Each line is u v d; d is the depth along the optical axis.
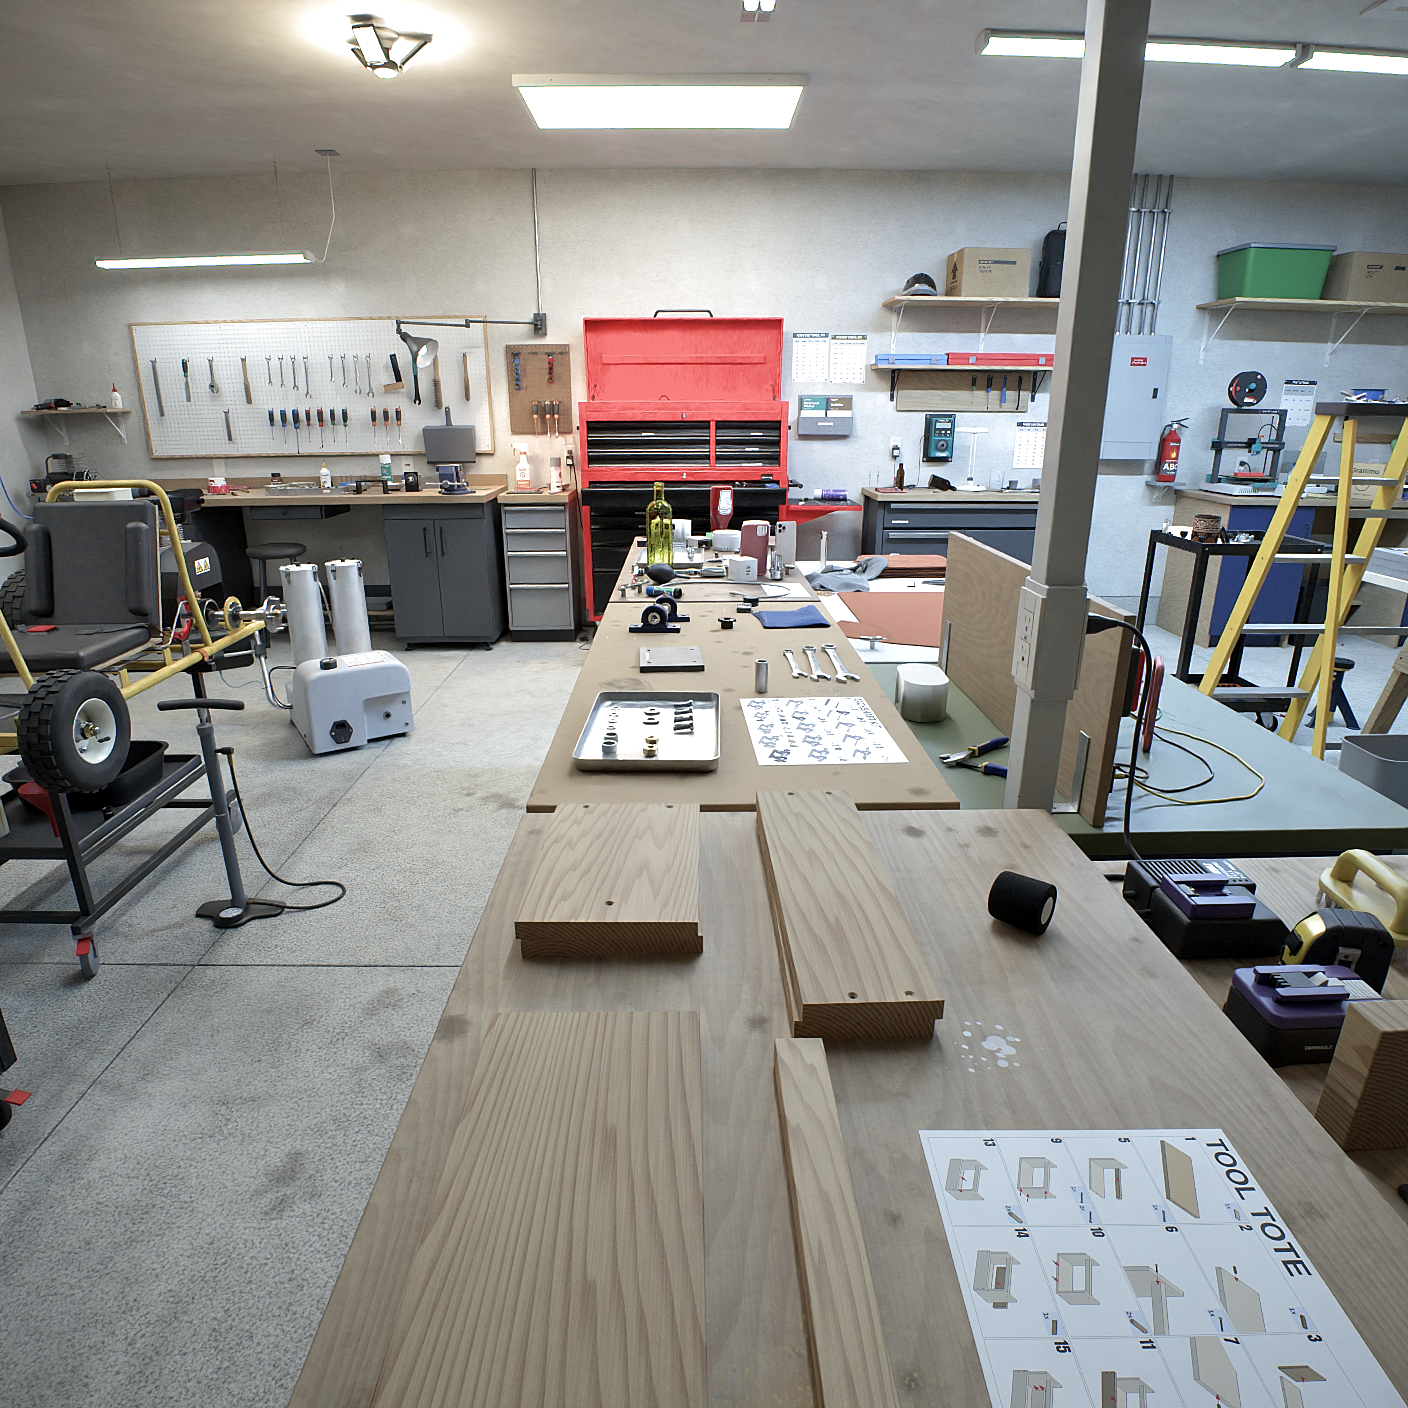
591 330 5.196
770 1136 0.597
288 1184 1.627
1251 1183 0.551
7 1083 1.859
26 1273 1.433
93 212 5.008
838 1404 0.409
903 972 0.713
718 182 5.019
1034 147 4.532
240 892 2.505
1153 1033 0.692
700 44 3.262
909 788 1.148
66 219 5.016
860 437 5.490
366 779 3.454
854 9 2.958
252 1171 1.654
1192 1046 0.676
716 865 0.957
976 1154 0.579
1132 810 1.313
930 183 5.031
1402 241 5.139
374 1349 0.455
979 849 0.988
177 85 3.545
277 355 5.263
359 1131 1.755
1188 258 5.169
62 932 2.420
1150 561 4.013
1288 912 1.040
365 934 2.428
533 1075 0.628
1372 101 3.667
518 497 5.115
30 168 4.638
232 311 5.200
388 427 5.409
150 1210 1.563
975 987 0.751
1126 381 5.271
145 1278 1.434
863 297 5.228
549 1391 0.419
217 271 5.127
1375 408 2.778
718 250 5.136
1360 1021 0.679
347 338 5.239
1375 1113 0.683
